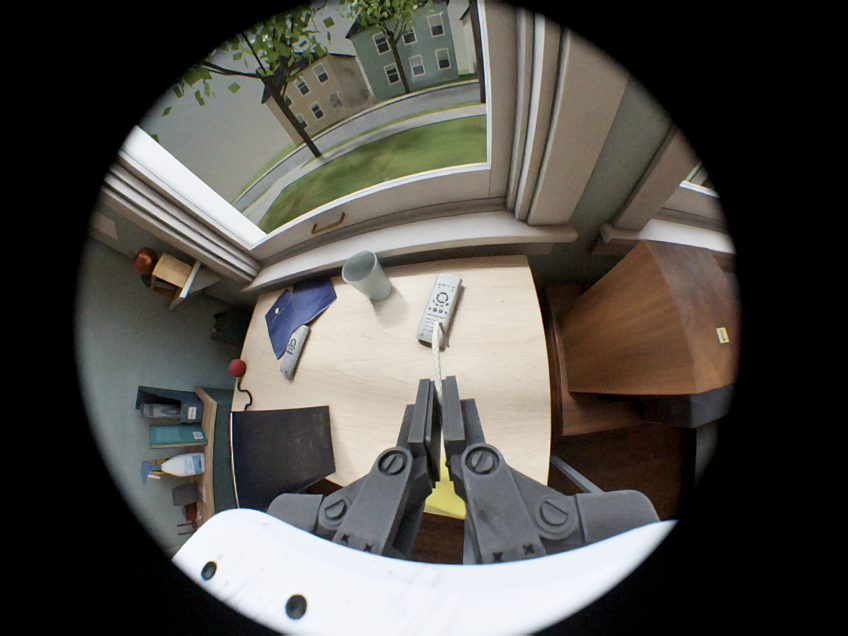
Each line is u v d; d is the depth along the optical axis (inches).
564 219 9.75
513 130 7.03
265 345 19.65
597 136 4.12
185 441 14.16
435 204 13.87
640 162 4.15
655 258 4.07
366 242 15.89
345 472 11.48
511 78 4.27
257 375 18.44
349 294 17.47
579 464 22.82
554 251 13.91
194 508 13.45
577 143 4.92
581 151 5.20
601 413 10.37
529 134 6.13
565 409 11.83
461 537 24.30
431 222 14.26
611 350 7.50
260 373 18.34
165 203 8.59
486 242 12.57
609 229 8.88
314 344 16.77
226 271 19.16
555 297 15.32
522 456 8.60
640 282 5.15
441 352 12.72
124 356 11.85
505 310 12.23
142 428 12.41
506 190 11.39
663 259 3.87
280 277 19.46
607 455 20.92
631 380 5.69
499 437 9.53
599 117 3.29
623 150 4.21
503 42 2.69
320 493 36.57
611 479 18.42
